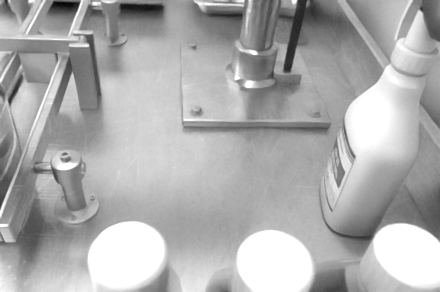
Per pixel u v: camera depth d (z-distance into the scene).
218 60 0.677
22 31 0.581
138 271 0.170
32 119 0.557
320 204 0.478
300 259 0.179
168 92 0.623
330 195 0.441
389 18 0.671
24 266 0.397
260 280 0.170
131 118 0.572
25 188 0.379
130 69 0.662
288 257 0.180
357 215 0.421
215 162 0.518
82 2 0.667
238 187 0.490
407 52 0.333
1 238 0.352
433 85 0.557
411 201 0.491
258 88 0.611
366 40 0.614
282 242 0.185
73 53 0.520
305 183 0.501
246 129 0.570
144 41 0.732
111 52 0.697
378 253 0.185
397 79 0.349
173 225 0.443
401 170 0.374
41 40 0.523
